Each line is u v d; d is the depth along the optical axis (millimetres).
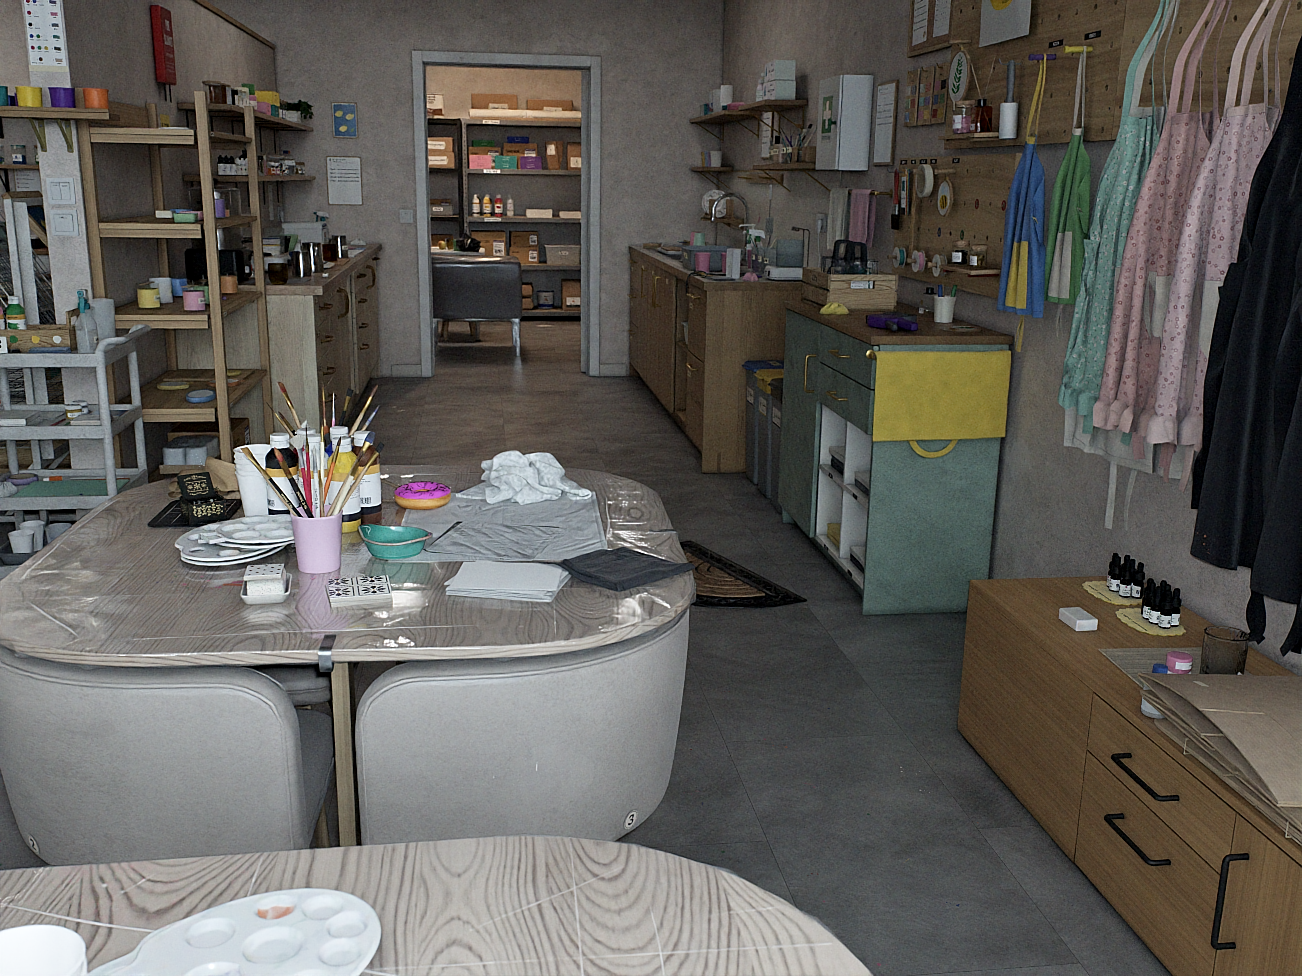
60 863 1686
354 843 1775
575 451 6171
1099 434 3114
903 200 4513
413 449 6153
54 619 1672
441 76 11391
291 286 5003
